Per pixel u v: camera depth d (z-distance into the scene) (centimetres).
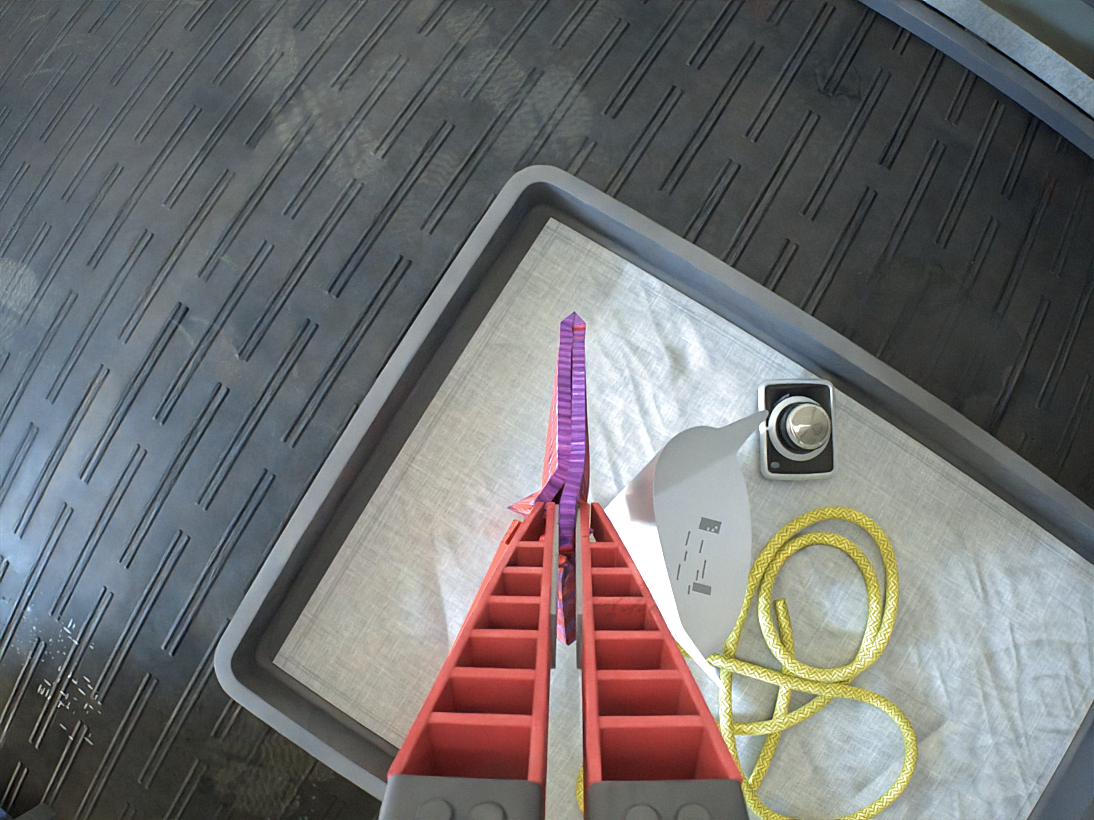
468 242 47.5
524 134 136.7
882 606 48.4
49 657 128.5
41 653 128.6
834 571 48.8
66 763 126.0
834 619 48.5
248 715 126.4
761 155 134.9
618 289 51.4
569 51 138.5
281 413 132.2
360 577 49.8
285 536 45.8
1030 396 128.2
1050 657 47.5
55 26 144.8
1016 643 47.7
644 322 51.1
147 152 139.4
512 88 137.9
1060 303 130.0
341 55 140.1
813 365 50.3
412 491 50.3
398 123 137.8
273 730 125.9
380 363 132.7
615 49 138.2
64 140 140.8
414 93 138.5
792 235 133.0
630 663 11.0
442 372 51.2
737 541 49.2
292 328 133.9
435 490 50.3
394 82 138.9
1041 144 133.8
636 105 136.7
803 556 49.0
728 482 49.1
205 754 125.7
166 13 143.4
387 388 46.7
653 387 50.6
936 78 136.0
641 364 50.8
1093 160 133.2
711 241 133.3
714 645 43.5
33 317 136.3
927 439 49.5
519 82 138.0
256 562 129.4
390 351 132.8
